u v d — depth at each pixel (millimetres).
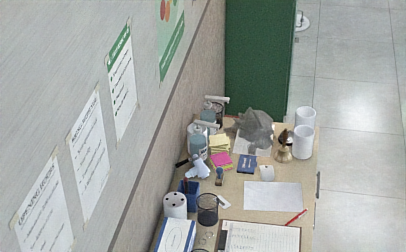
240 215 2379
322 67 4573
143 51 1899
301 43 4859
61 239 1369
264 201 2436
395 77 4445
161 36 2108
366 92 4303
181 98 2584
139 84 1893
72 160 1386
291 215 2373
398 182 3570
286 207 2407
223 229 2317
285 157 2612
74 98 1361
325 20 5153
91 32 1424
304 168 2587
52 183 1284
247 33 3672
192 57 2738
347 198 3475
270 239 2272
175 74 2411
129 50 1743
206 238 2289
